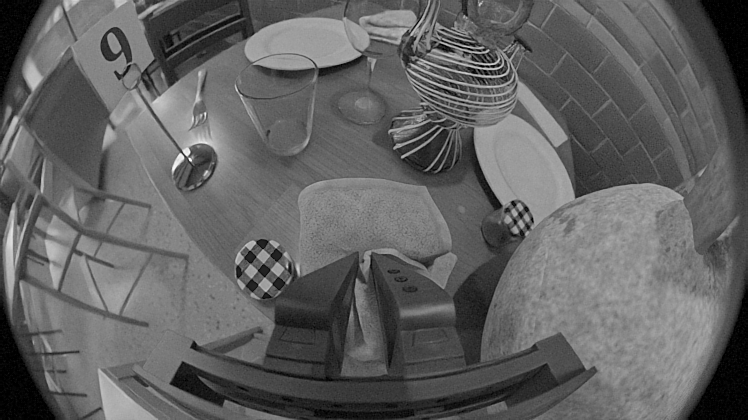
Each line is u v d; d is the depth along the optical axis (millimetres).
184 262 764
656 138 253
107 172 784
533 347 52
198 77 282
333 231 138
